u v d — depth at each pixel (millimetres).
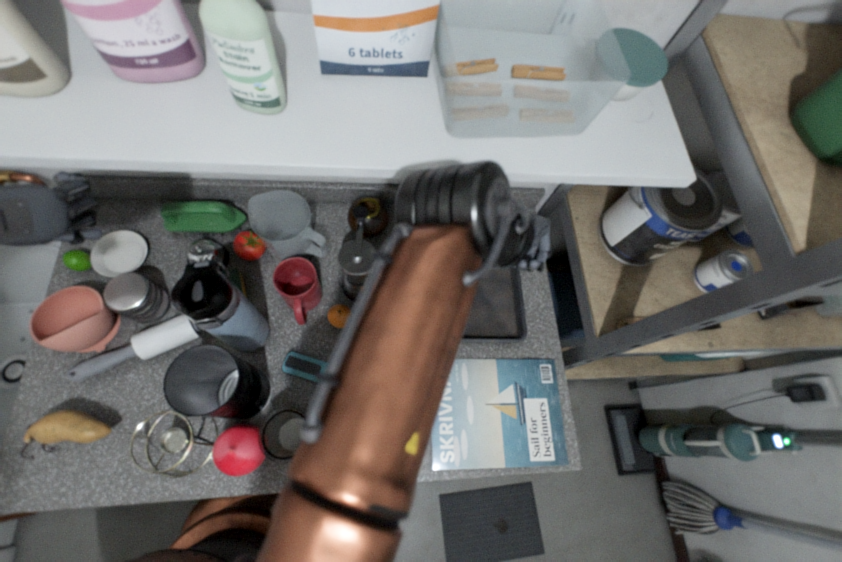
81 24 362
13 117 390
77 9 346
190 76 429
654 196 682
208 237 824
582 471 1619
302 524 169
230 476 677
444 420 749
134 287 686
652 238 719
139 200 833
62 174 397
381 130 442
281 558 169
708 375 1395
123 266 774
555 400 790
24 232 333
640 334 628
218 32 342
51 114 396
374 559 172
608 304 775
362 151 429
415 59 453
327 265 835
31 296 1024
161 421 693
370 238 871
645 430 1523
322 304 804
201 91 430
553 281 1089
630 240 755
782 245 413
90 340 677
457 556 1451
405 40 428
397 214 274
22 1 442
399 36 423
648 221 699
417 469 211
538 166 452
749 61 490
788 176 427
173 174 792
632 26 545
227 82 398
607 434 1686
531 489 1567
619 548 1535
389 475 188
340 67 452
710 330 783
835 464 1026
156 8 359
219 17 330
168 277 784
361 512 179
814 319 824
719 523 1269
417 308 214
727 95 476
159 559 609
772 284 422
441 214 253
